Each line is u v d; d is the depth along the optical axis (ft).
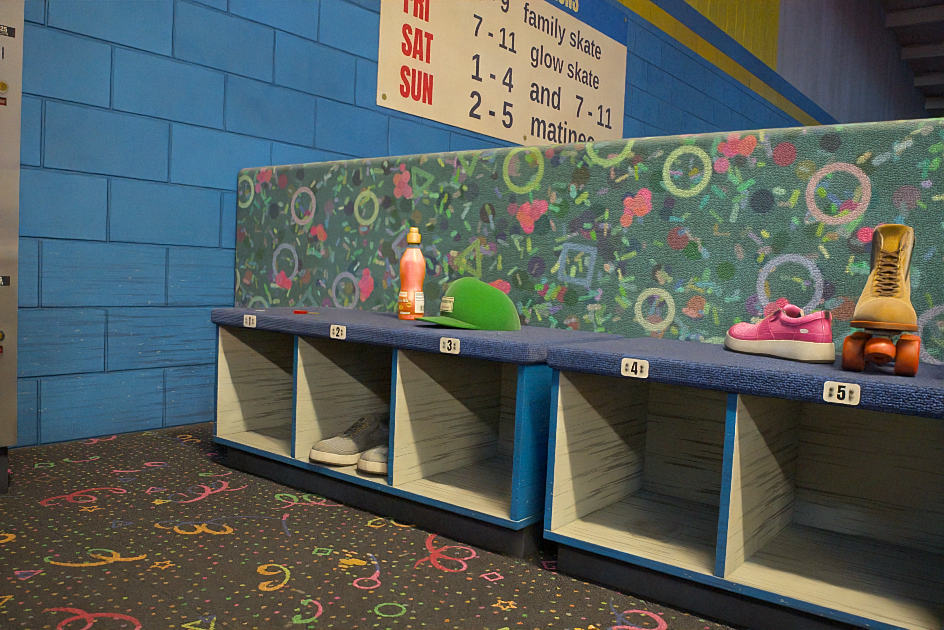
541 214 6.376
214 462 7.148
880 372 4.001
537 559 5.089
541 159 6.364
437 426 5.965
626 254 5.912
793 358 4.382
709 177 5.499
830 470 4.990
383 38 10.611
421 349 5.361
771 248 5.244
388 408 7.112
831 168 4.994
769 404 4.512
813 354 4.295
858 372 3.955
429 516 5.579
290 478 6.532
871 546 4.723
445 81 11.697
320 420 6.471
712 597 4.297
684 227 5.623
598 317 6.072
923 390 3.488
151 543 5.025
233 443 6.801
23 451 7.163
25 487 6.065
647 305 5.815
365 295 7.653
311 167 8.117
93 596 4.183
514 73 13.073
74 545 4.908
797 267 5.141
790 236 5.165
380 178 7.495
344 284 7.835
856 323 3.894
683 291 5.638
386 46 10.668
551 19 13.840
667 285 5.713
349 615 4.134
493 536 5.229
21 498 5.786
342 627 3.990
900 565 4.406
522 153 6.481
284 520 5.627
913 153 4.697
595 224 6.071
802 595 3.930
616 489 5.456
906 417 4.709
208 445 7.794
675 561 4.355
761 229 5.282
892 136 4.767
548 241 6.340
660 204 5.733
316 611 4.161
